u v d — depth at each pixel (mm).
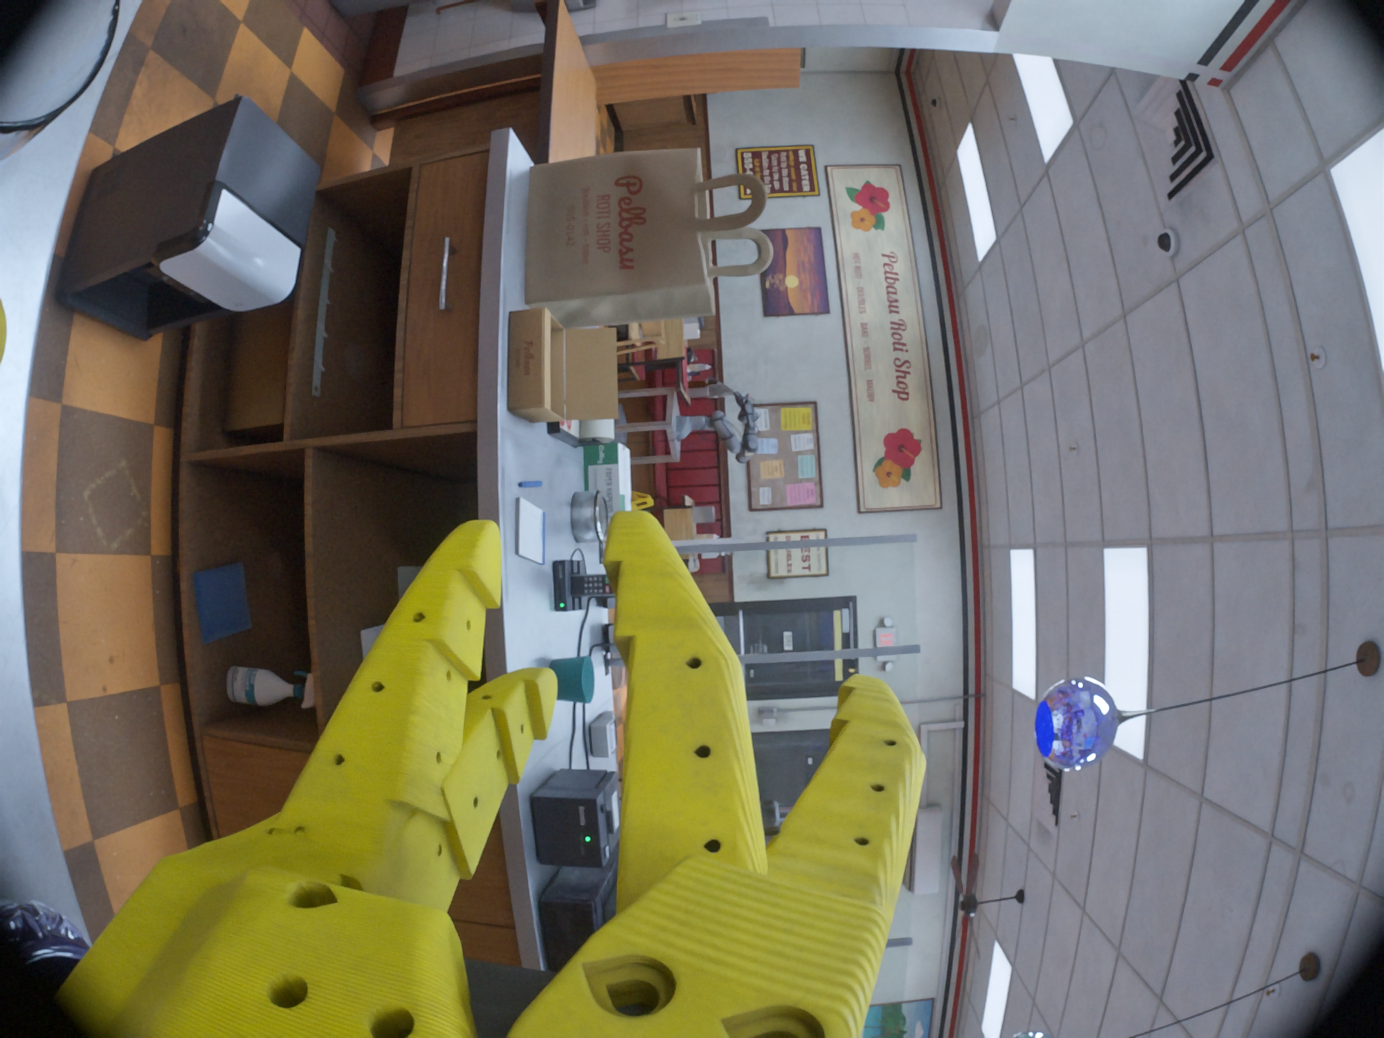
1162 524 3113
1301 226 1751
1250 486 2318
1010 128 4533
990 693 6229
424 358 1299
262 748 1281
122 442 1240
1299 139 1622
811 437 6749
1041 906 4406
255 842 61
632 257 1382
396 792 68
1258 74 1728
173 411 1419
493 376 1236
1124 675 3503
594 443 1691
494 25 2145
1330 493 1789
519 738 102
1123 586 3559
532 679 107
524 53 2115
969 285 6265
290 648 1715
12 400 198
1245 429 2330
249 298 1187
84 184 1028
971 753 6374
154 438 1350
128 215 985
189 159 982
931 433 6642
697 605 81
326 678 1298
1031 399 4971
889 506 6632
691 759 70
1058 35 1918
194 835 1301
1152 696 3163
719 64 2388
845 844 68
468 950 1205
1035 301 4663
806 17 2028
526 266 1391
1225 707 2448
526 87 2245
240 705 1467
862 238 6850
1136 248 3084
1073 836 4020
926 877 6110
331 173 2085
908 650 1865
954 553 6548
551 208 1401
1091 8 1732
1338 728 1653
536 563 1400
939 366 6693
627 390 5868
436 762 78
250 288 1147
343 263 1512
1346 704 1628
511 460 1289
